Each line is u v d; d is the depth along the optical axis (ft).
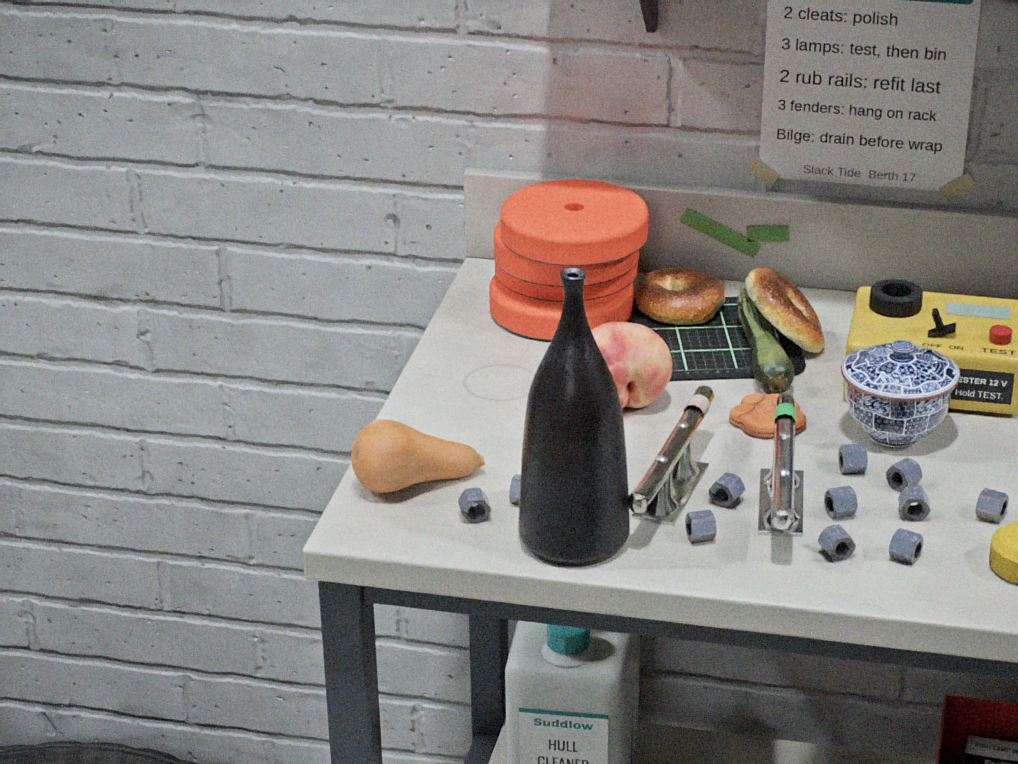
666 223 7.653
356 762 6.749
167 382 8.537
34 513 9.025
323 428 8.496
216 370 8.458
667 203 7.612
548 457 6.016
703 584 6.114
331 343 8.283
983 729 8.301
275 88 7.768
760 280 7.190
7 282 8.447
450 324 7.452
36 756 9.222
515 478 6.447
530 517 6.156
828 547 6.178
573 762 8.080
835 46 7.245
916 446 6.745
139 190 8.106
